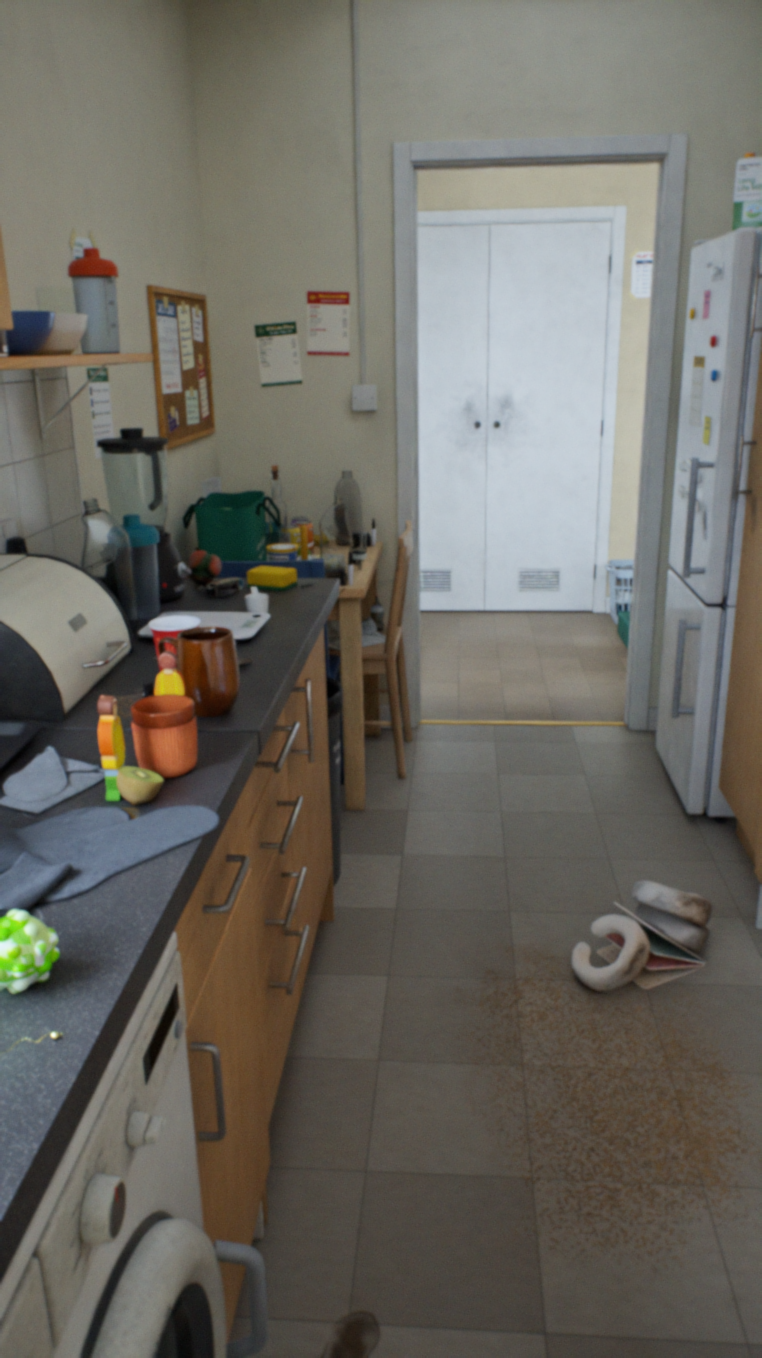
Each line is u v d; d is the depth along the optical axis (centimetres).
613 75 321.2
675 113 323.3
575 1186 179.2
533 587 593.5
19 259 201.7
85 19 236.0
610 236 499.5
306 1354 150.2
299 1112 197.7
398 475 364.5
